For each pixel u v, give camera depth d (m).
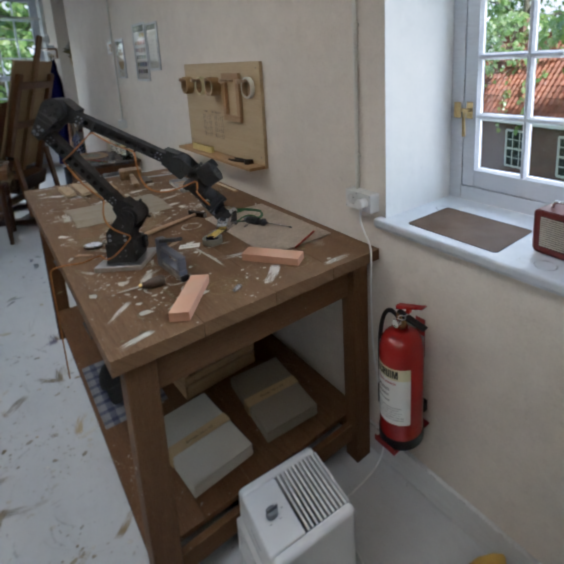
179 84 2.677
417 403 1.327
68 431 1.793
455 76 1.593
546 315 1.068
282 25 1.734
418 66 1.459
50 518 1.442
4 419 1.859
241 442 1.476
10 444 1.733
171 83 2.779
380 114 1.395
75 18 4.667
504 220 1.413
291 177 1.862
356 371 1.546
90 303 1.162
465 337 1.273
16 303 2.799
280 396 1.683
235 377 1.790
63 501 1.499
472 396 1.289
